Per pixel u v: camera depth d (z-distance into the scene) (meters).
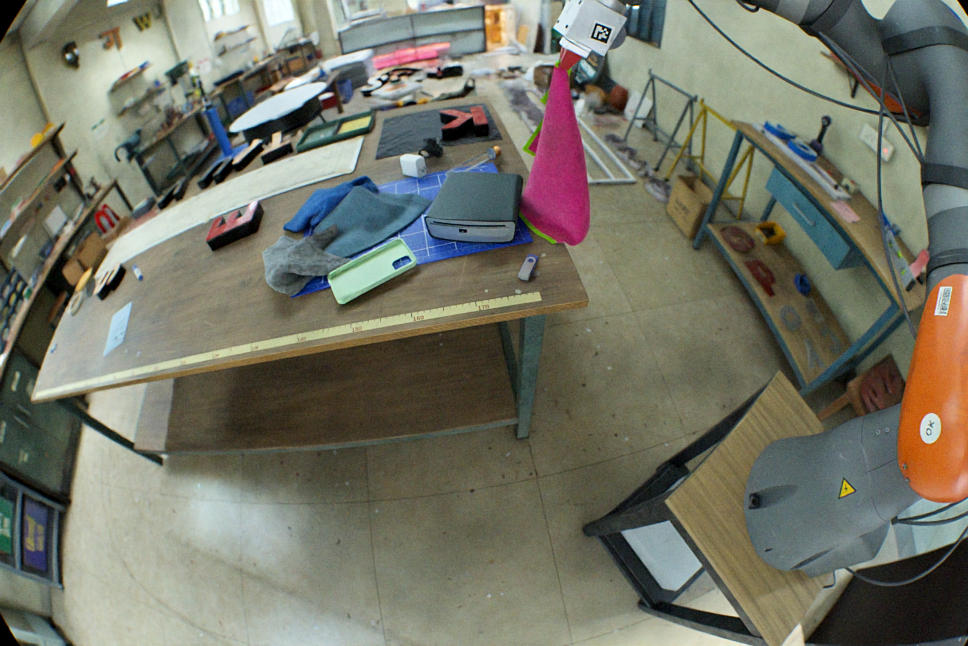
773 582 0.323
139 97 1.825
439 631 0.822
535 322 0.642
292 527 1.010
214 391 1.105
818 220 0.850
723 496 0.426
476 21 4.335
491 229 0.577
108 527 0.827
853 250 0.731
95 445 1.089
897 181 0.656
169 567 0.813
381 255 0.594
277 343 0.507
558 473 1.126
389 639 0.797
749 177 1.569
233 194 0.833
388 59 4.485
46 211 0.986
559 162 0.510
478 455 1.178
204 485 1.068
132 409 1.258
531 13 4.273
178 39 2.152
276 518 1.024
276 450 1.001
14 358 0.573
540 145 0.515
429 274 0.573
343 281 0.564
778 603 0.298
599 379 1.323
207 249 0.688
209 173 0.918
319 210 0.621
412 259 0.584
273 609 0.812
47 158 0.844
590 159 2.302
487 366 1.140
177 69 2.249
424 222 0.651
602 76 3.168
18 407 0.556
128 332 0.548
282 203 0.759
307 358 1.183
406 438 1.033
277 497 1.073
